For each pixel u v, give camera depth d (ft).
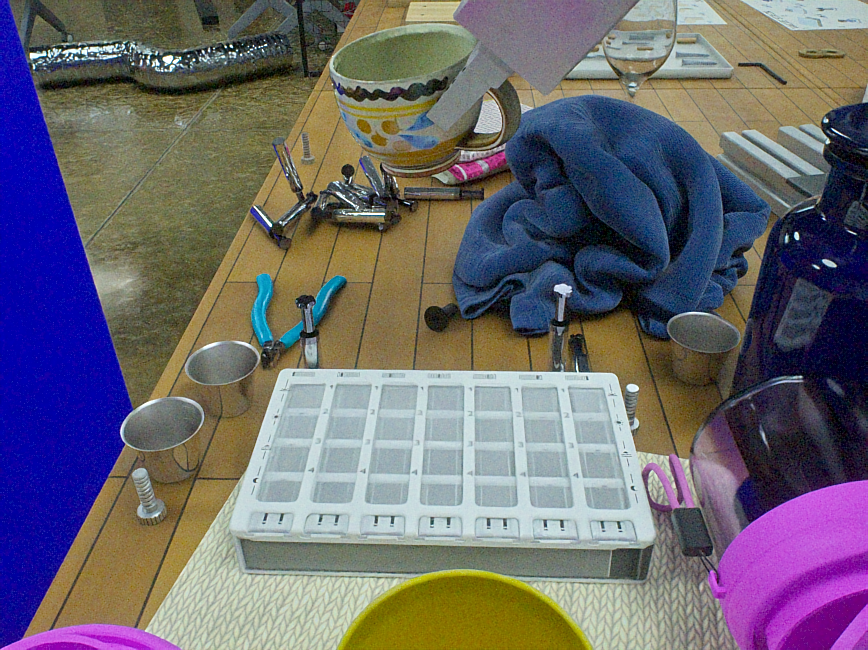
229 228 8.923
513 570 1.304
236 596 1.299
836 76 3.607
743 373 1.532
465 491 1.325
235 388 1.634
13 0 19.684
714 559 1.342
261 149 10.928
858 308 1.268
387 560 1.305
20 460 3.692
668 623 1.241
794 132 2.669
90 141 11.320
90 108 12.552
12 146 3.238
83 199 9.658
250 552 1.310
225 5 18.713
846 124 1.272
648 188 1.873
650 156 1.876
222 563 1.356
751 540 1.049
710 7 4.796
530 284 1.965
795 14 4.605
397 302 2.066
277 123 11.796
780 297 1.377
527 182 2.046
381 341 1.919
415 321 1.989
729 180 1.989
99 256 8.430
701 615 1.252
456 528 1.268
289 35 16.202
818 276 1.296
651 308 1.953
